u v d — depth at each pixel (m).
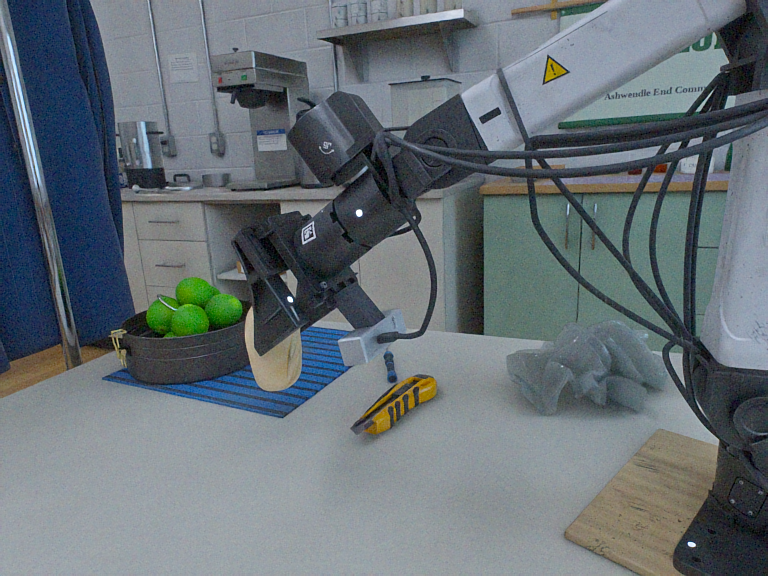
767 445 0.401
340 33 2.574
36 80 1.000
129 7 3.318
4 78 0.853
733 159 0.406
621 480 0.525
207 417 0.713
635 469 0.541
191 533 0.496
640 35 0.376
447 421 0.669
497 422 0.661
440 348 0.909
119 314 1.157
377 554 0.458
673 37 0.370
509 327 2.266
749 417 0.406
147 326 0.928
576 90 0.396
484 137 0.412
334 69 2.873
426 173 0.419
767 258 0.390
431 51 2.672
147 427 0.695
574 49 0.389
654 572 0.415
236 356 0.840
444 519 0.496
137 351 0.809
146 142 2.930
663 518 0.472
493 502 0.516
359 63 2.785
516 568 0.436
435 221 2.145
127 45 3.395
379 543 0.471
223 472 0.588
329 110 0.454
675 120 0.361
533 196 0.417
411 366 0.841
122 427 0.699
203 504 0.536
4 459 0.640
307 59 2.941
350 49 2.688
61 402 0.782
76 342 0.972
